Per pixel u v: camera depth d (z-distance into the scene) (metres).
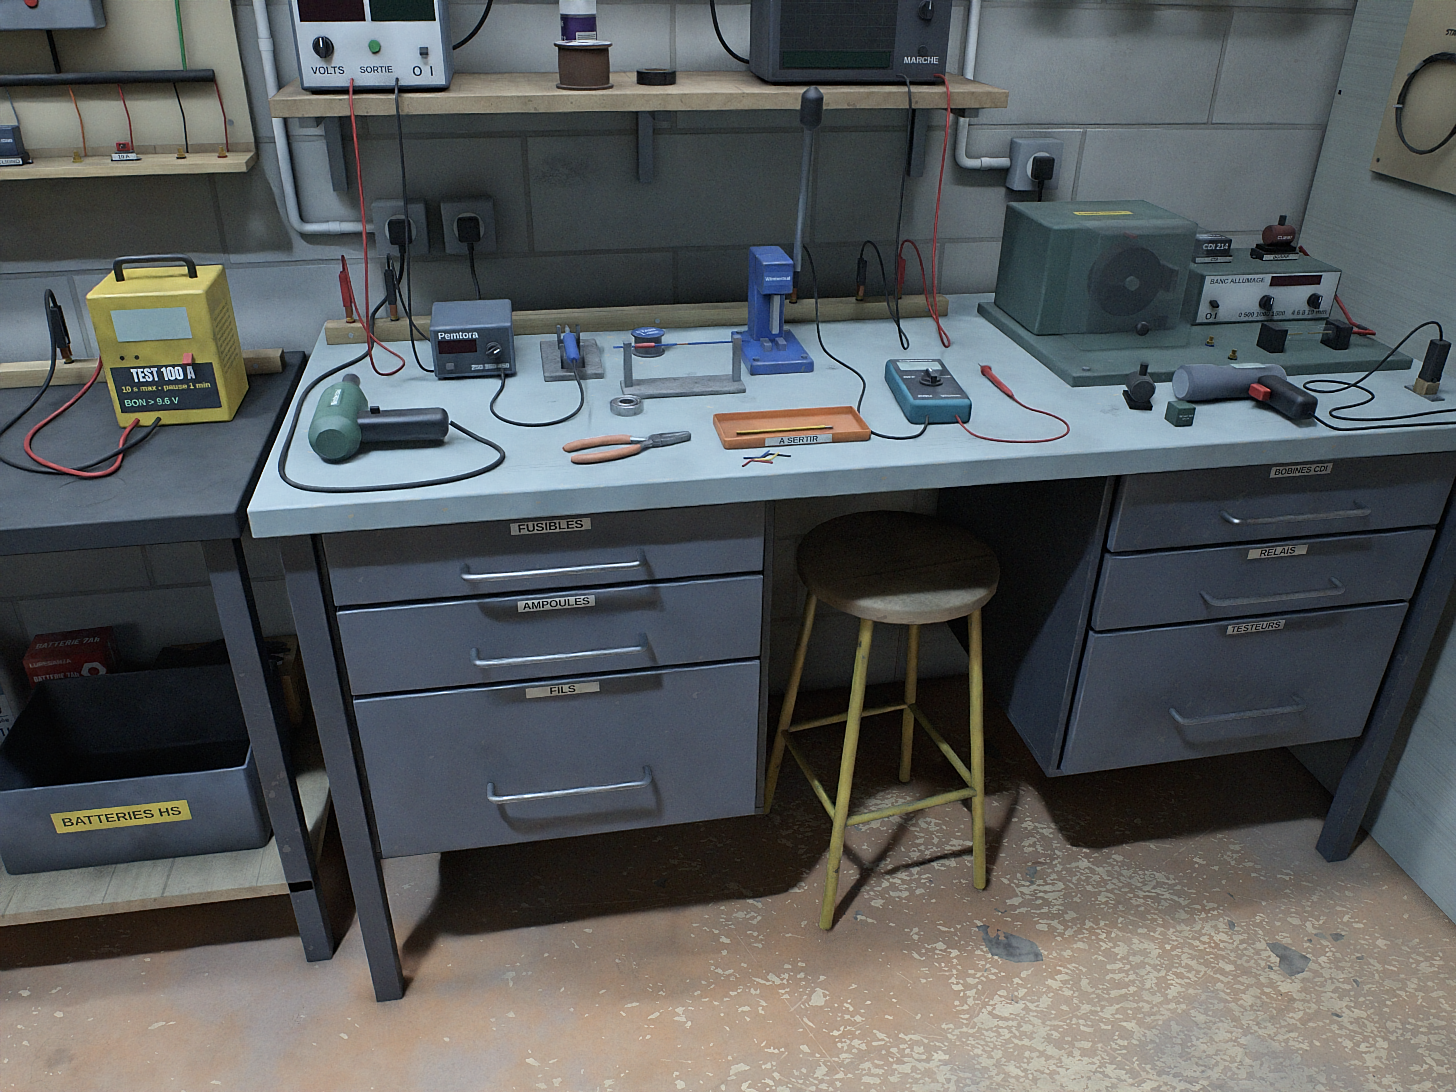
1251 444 1.509
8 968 1.784
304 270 1.851
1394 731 1.899
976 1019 1.739
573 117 1.817
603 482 1.357
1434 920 1.921
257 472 1.512
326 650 1.424
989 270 2.086
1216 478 1.563
